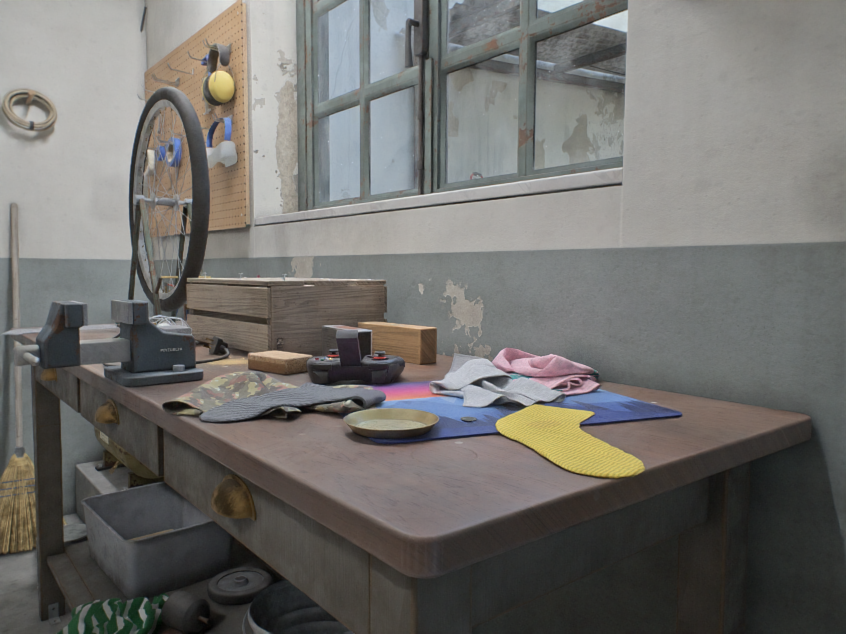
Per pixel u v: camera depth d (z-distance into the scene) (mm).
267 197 2168
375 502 518
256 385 888
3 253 2652
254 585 1755
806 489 859
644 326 1033
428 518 485
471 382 942
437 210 1418
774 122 873
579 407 869
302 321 1345
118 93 2880
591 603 1137
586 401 909
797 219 856
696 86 954
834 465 832
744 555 873
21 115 2664
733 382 927
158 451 1039
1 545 2433
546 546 652
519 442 701
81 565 1924
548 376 1004
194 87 2442
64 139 2762
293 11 2188
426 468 607
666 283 1001
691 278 969
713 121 937
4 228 2649
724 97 923
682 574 885
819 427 844
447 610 543
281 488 602
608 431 751
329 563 627
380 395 873
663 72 994
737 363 922
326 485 558
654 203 1013
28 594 2163
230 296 1417
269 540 730
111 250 2898
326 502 538
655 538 776
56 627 1966
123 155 2906
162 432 1041
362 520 496
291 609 1327
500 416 812
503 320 1274
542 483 567
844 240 815
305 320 1349
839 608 836
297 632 1333
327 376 1022
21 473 2517
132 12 2897
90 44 2803
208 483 870
